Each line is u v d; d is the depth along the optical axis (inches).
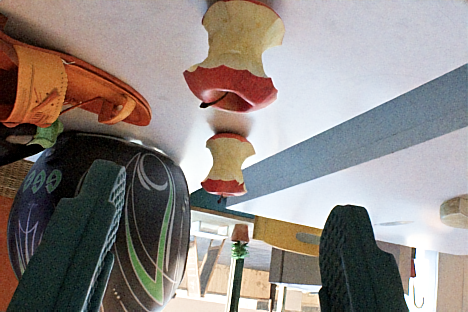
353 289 4.71
